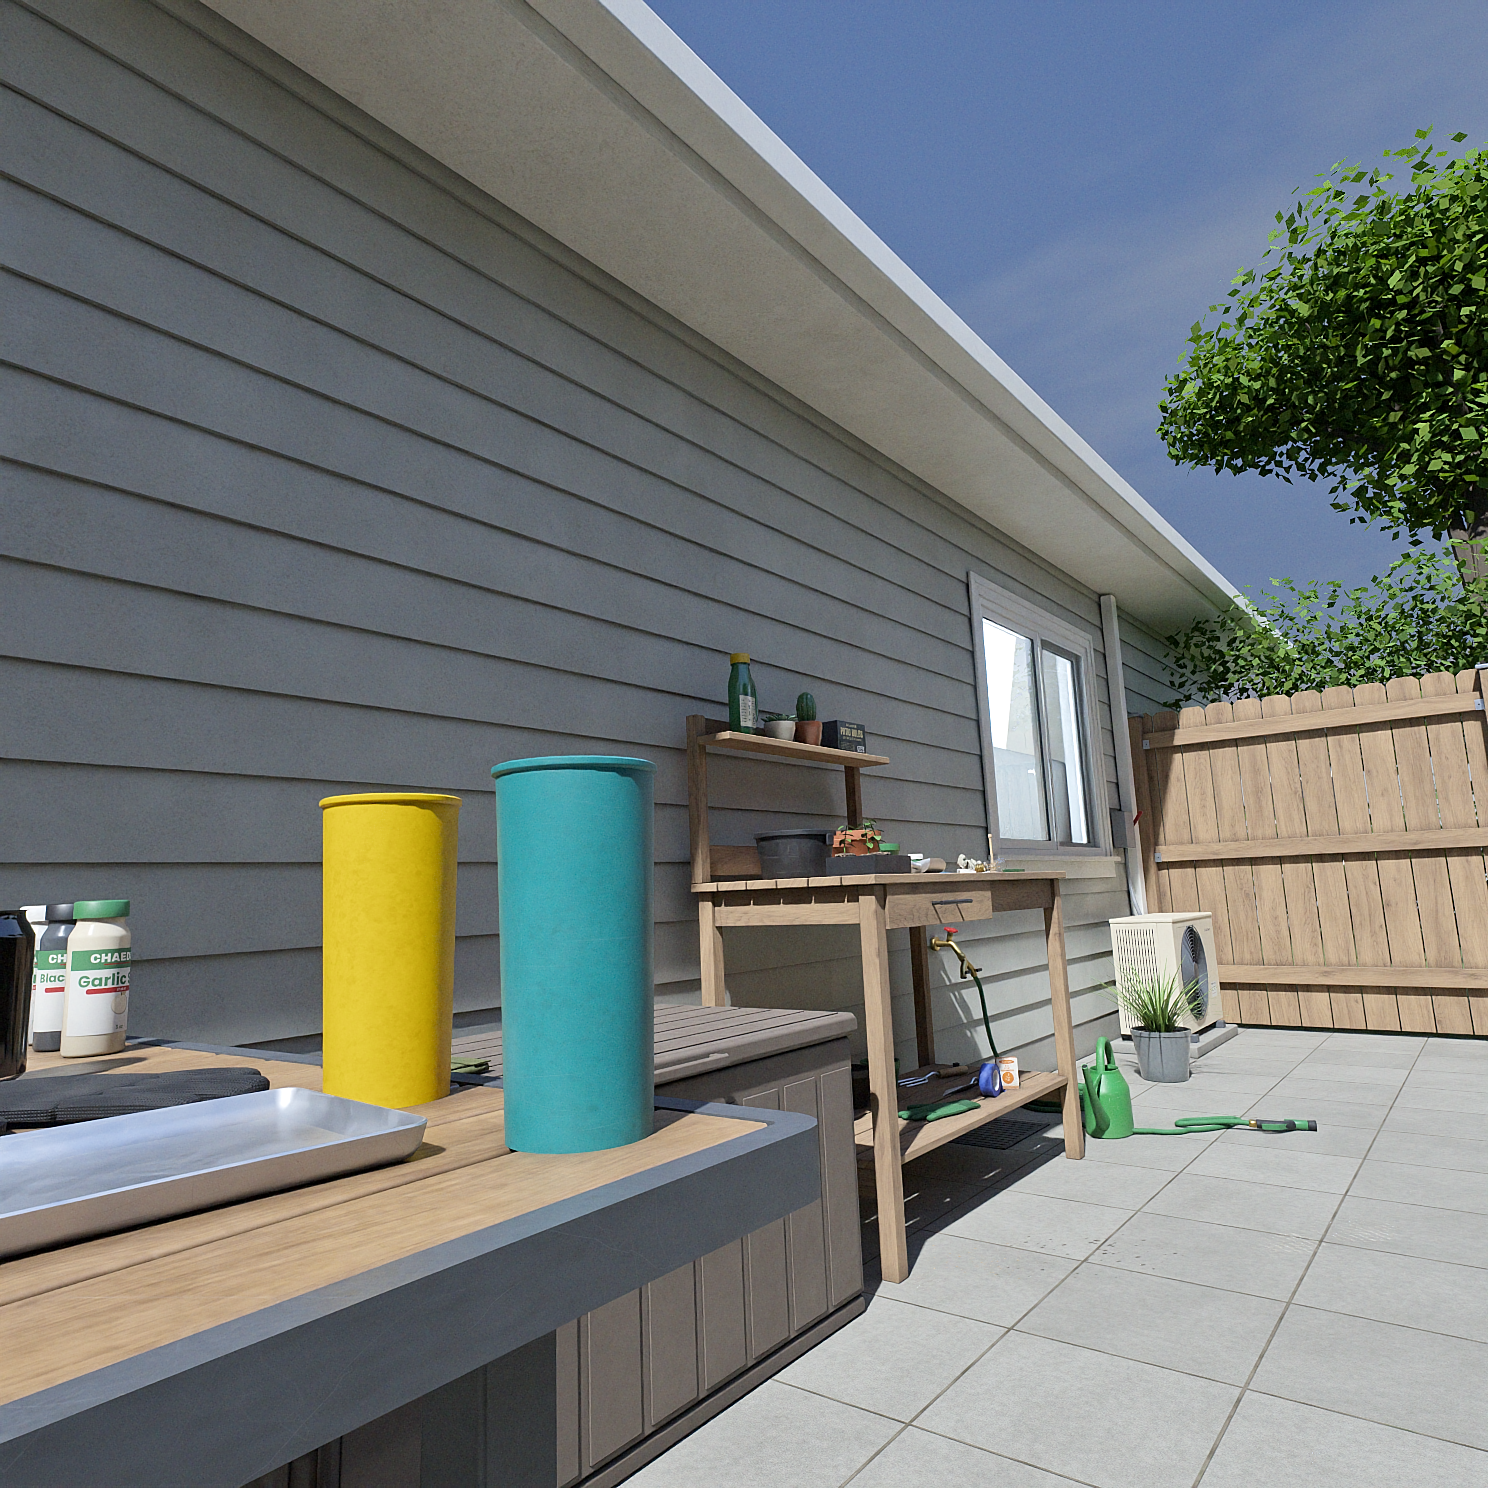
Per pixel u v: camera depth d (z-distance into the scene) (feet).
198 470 5.667
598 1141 1.390
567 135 7.169
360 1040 1.756
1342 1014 16.751
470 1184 1.251
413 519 6.786
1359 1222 7.779
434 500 6.917
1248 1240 7.468
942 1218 8.190
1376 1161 9.380
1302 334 29.099
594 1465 4.570
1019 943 14.024
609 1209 1.133
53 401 5.143
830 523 11.295
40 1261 1.050
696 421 9.488
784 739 8.952
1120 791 18.445
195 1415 0.778
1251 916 17.713
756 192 8.050
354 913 1.786
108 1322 0.881
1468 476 25.420
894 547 12.514
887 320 9.932
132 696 5.252
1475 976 15.625
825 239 8.658
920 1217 8.235
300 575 6.074
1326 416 28.869
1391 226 27.389
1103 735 18.248
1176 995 15.301
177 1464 0.765
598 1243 1.114
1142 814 18.750
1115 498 14.791
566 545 7.878
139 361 5.495
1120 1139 10.461
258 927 5.597
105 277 5.408
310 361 6.311
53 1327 0.877
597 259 8.541
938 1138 7.671
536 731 7.429
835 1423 5.132
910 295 9.614
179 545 5.532
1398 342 28.157
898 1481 4.619
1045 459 13.336
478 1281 0.988
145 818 5.216
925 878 7.823
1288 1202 8.295
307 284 6.368
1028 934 14.339
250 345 6.003
